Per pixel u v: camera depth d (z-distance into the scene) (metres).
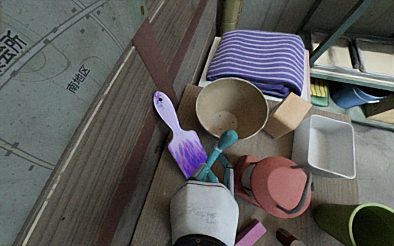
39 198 0.117
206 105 0.393
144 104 0.262
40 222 0.122
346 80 0.743
